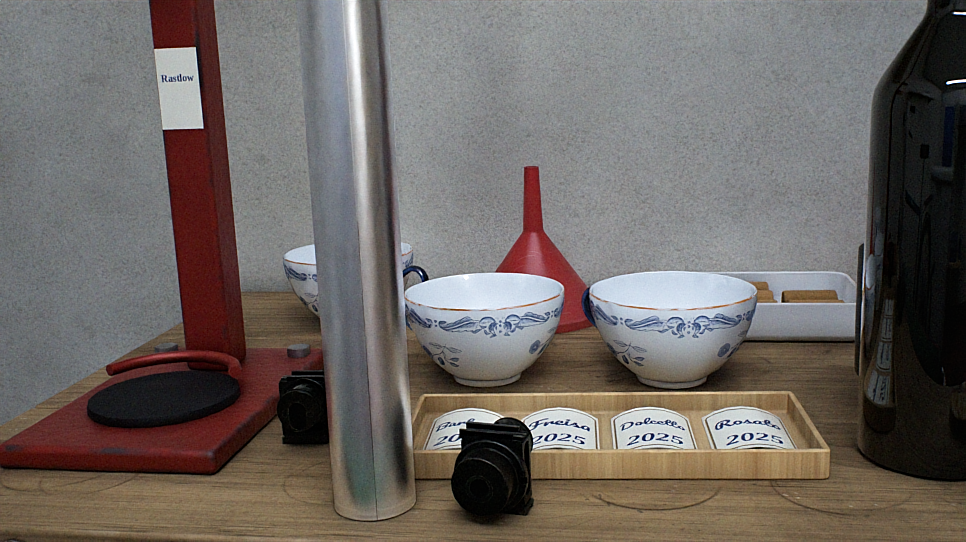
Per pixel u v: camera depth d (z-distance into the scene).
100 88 0.949
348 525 0.462
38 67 0.955
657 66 0.863
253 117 0.931
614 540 0.437
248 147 0.938
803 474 0.490
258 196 0.947
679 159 0.877
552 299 0.630
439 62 0.892
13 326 1.020
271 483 0.512
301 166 0.934
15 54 0.956
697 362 0.608
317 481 0.513
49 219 0.987
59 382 1.025
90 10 0.934
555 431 0.536
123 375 0.660
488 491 0.457
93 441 0.543
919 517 0.447
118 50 0.938
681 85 0.863
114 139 0.958
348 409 0.454
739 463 0.491
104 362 1.012
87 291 0.998
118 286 0.991
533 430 0.546
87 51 0.943
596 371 0.674
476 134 0.901
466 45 0.885
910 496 0.468
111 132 0.957
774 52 0.845
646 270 0.903
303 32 0.425
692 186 0.880
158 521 0.474
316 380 0.556
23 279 1.006
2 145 0.978
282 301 0.915
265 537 0.454
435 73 0.895
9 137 0.975
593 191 0.895
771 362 0.678
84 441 0.543
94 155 0.965
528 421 0.565
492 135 0.899
